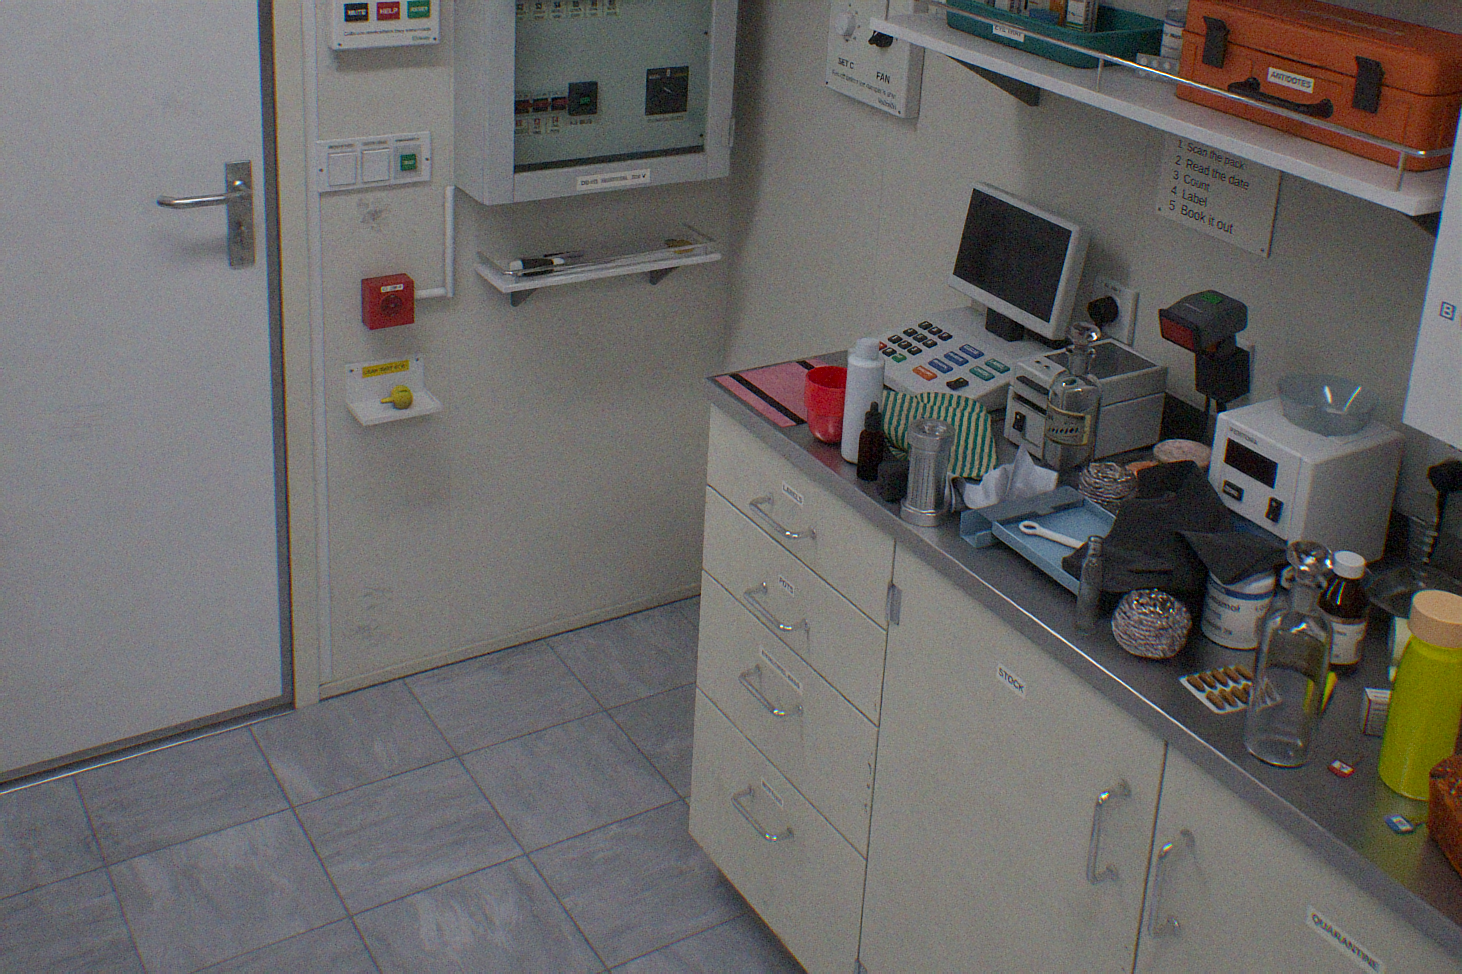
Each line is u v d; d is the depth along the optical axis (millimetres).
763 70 3231
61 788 2896
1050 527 2053
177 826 2822
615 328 3324
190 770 2963
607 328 3313
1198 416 2335
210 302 2844
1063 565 1928
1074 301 2556
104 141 2671
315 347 2973
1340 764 1657
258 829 2827
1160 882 1719
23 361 2700
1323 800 1604
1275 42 1923
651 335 3378
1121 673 1790
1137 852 1801
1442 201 1721
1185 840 1723
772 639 2411
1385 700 1699
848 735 2267
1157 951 1792
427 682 3263
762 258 3316
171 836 2797
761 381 2470
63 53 2598
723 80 3117
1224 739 1688
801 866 2417
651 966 2587
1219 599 1845
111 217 2711
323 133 2871
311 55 2816
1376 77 1798
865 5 2864
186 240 2790
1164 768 1758
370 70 2886
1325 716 1739
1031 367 2273
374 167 2926
